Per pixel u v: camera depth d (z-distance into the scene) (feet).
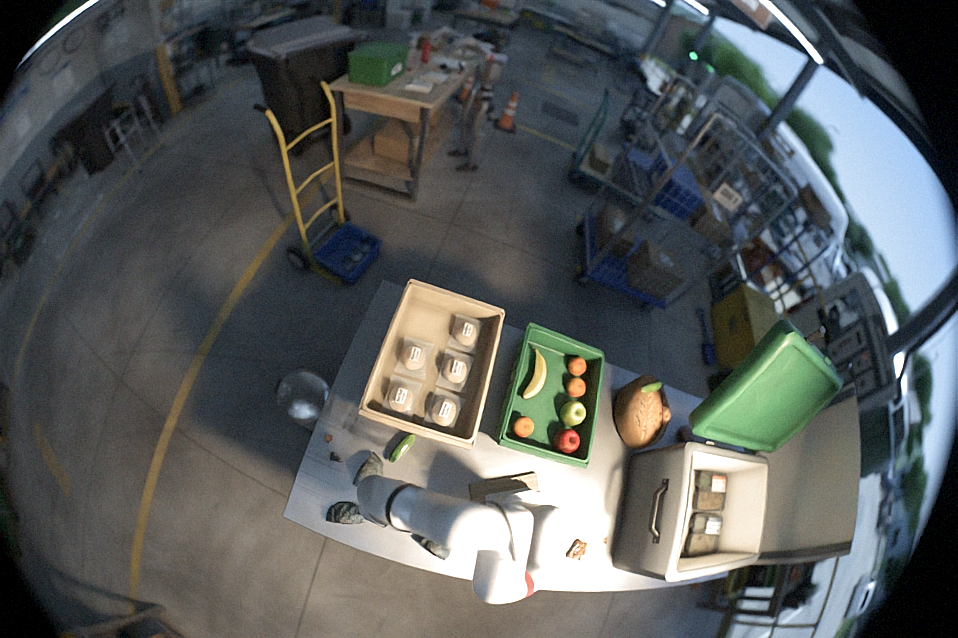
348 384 2.886
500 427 2.808
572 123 12.251
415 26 16.877
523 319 6.951
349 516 2.267
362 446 2.666
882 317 3.301
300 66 5.541
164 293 5.419
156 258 5.707
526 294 7.265
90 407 3.702
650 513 2.229
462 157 9.165
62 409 3.237
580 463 2.676
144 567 2.739
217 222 6.524
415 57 5.994
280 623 3.285
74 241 5.025
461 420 2.909
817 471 1.853
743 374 1.912
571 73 16.948
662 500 2.298
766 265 6.472
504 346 3.380
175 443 4.249
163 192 6.602
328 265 6.112
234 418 4.824
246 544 3.869
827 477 1.636
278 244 6.590
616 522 2.716
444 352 3.175
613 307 7.673
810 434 2.218
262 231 6.660
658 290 7.069
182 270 5.768
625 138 11.957
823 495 1.574
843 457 1.487
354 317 6.207
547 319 7.080
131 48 4.451
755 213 14.196
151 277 5.474
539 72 15.279
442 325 3.300
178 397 4.640
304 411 4.096
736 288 7.732
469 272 7.218
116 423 3.880
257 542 3.951
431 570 2.271
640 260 6.270
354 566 4.195
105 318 4.664
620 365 6.946
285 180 7.506
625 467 3.012
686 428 3.271
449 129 8.726
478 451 2.848
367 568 4.226
